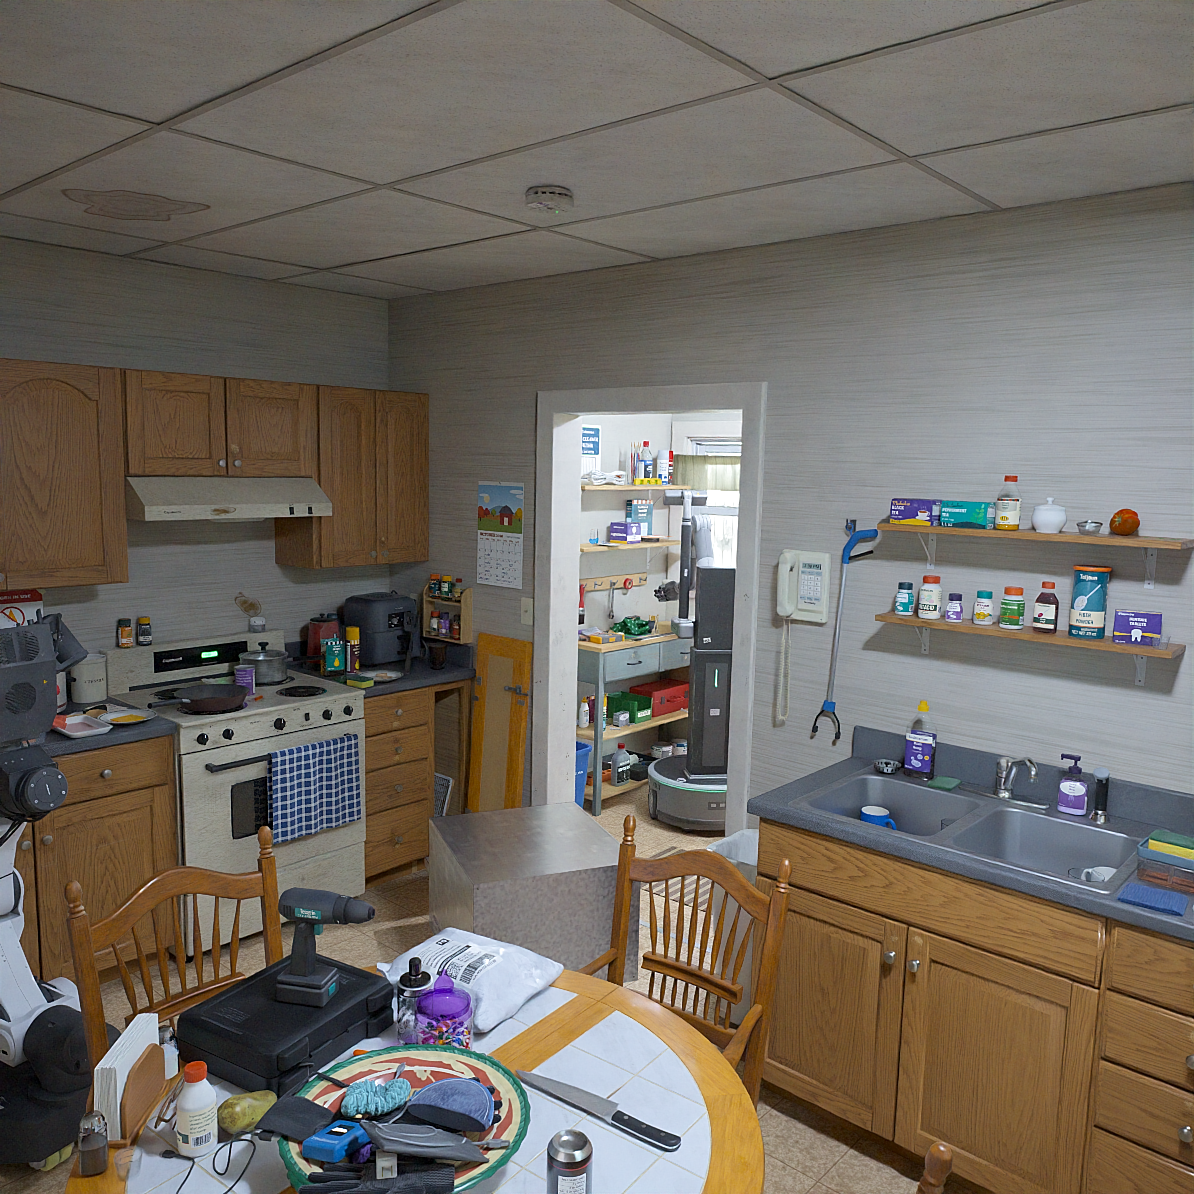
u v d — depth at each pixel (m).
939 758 3.068
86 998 1.970
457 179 2.651
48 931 3.246
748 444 3.433
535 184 2.679
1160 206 2.573
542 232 3.237
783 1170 2.655
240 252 3.677
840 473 3.232
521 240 3.361
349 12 1.671
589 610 5.605
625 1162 1.566
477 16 1.679
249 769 3.679
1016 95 1.970
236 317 4.150
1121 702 2.734
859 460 3.184
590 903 3.307
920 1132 2.562
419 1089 1.673
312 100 2.091
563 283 3.955
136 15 1.707
